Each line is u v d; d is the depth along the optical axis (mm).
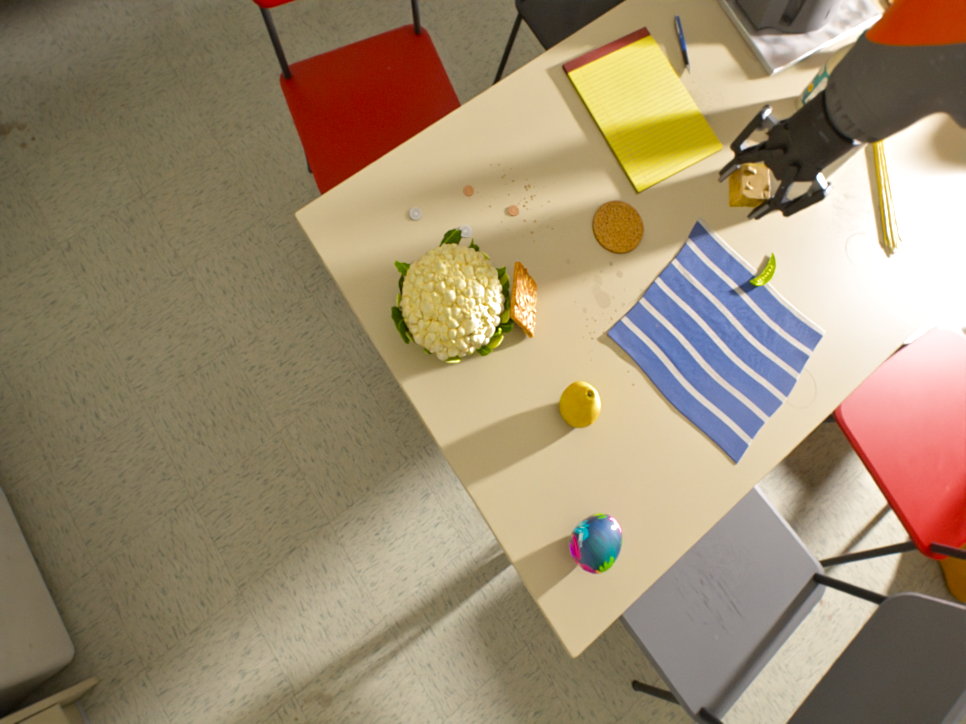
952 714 725
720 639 1066
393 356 863
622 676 1452
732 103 1027
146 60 1824
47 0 1857
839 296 941
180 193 1713
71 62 1803
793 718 880
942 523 1152
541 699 1426
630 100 1004
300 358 1608
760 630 1075
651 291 918
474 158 961
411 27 1378
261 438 1544
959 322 1781
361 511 1513
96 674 1373
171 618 1416
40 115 1748
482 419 847
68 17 1846
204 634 1412
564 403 811
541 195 952
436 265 781
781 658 1490
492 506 816
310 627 1432
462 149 964
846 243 968
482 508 814
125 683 1373
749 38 1054
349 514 1508
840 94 547
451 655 1438
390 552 1491
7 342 1563
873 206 991
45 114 1750
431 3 1960
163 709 1364
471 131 975
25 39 1814
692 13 1075
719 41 1062
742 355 901
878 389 1218
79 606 1409
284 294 1653
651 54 1033
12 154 1708
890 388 1220
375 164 945
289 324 1631
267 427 1552
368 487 1530
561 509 821
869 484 1627
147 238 1669
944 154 1030
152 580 1435
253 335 1616
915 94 493
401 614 1454
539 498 823
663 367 887
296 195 1738
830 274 951
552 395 864
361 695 1401
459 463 828
